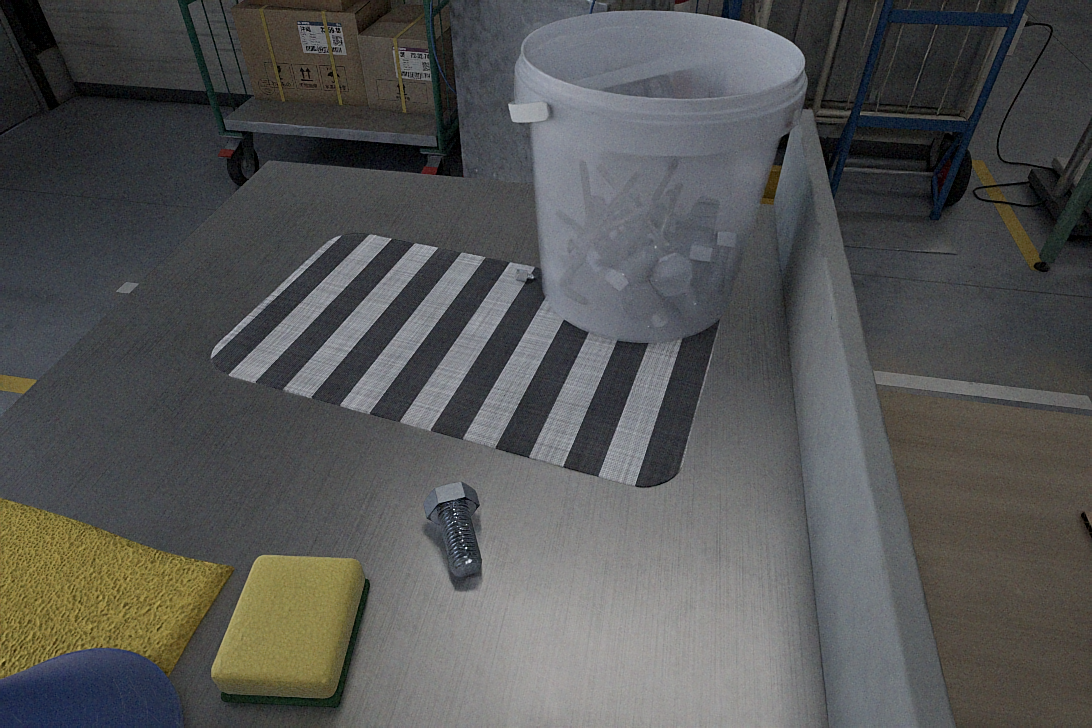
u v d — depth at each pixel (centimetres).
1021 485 52.1
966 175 226.0
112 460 47.8
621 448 48.2
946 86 239.5
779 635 38.4
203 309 60.2
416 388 52.6
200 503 45.1
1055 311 197.1
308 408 51.4
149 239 226.9
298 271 64.1
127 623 38.7
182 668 37.2
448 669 37.1
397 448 48.5
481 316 59.1
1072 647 43.0
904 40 233.0
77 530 43.2
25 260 218.2
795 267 57.2
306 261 65.3
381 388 52.7
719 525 43.7
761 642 38.1
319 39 231.8
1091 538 48.7
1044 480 52.5
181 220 235.7
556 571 41.4
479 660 37.4
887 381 176.2
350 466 47.3
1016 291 204.1
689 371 53.9
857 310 43.5
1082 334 189.6
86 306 200.7
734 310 59.8
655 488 45.8
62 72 307.5
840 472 38.0
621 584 40.7
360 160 267.9
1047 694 40.9
